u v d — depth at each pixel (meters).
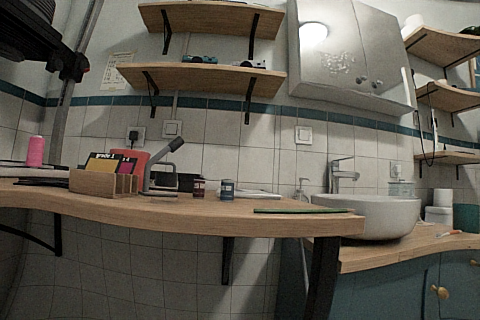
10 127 0.623
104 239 0.748
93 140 0.780
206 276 0.788
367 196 0.766
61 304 0.682
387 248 0.442
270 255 0.827
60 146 0.661
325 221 0.253
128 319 0.718
